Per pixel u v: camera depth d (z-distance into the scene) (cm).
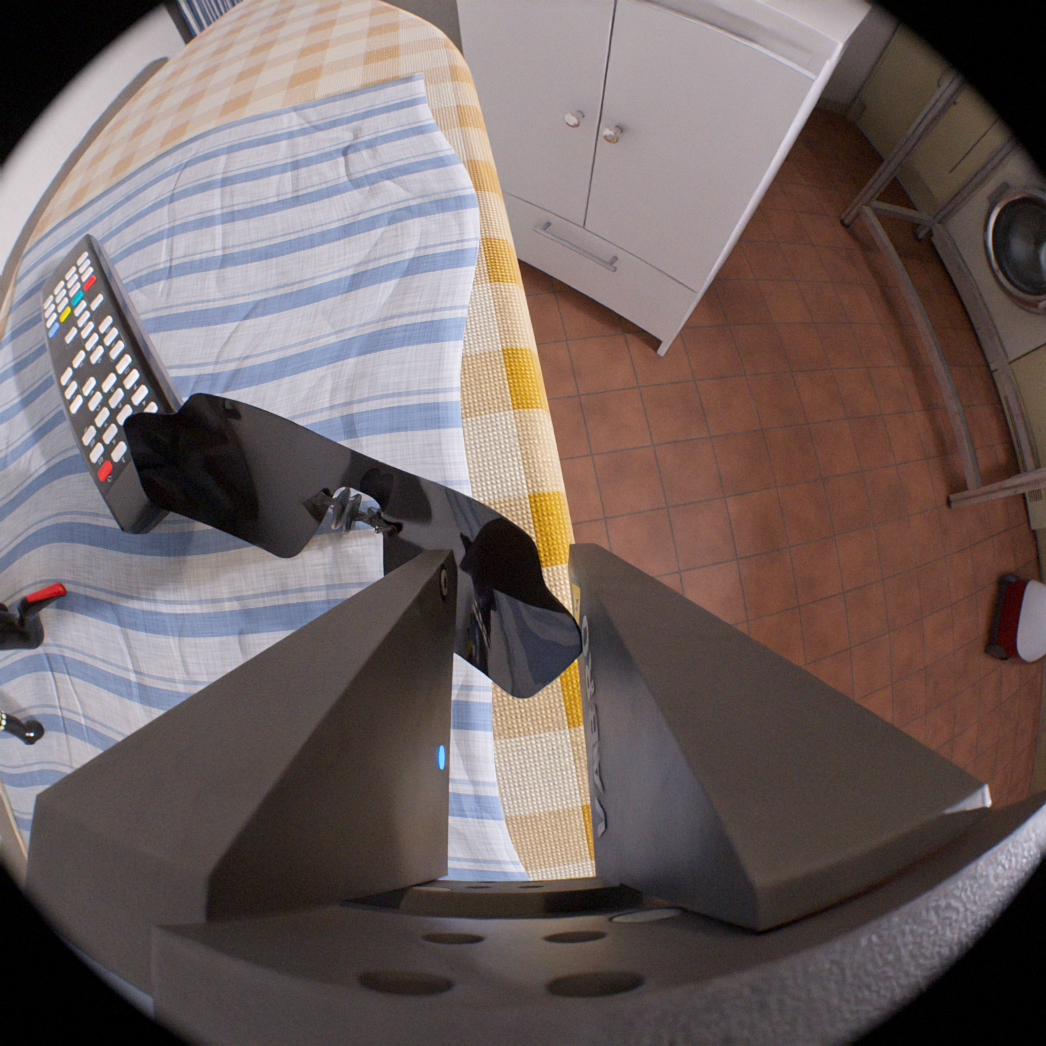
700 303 109.2
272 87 17.7
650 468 103.4
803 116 43.6
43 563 13.7
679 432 104.5
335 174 15.8
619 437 104.5
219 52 19.5
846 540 100.1
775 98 33.7
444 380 14.2
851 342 107.6
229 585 13.5
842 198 116.1
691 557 100.5
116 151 18.0
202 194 16.2
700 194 55.6
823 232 113.4
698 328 108.2
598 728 6.9
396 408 14.1
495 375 14.4
